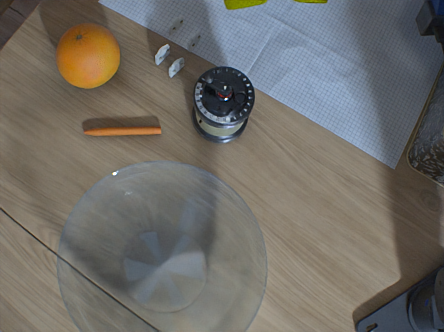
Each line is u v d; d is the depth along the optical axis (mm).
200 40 716
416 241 686
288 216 681
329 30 732
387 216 690
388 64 729
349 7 741
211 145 691
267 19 728
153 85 701
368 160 702
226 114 607
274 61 718
